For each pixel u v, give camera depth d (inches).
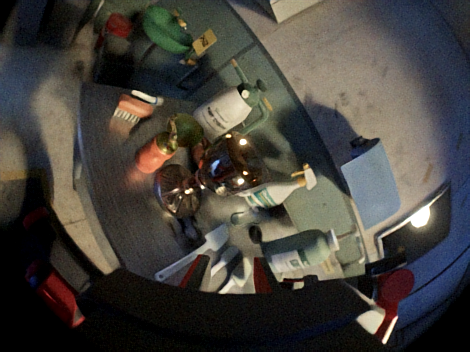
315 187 23.81
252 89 19.21
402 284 3.47
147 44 40.86
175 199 11.78
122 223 7.46
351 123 21.70
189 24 33.71
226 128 21.14
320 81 23.37
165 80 36.30
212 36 21.88
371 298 4.54
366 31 19.57
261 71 26.97
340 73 22.07
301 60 24.38
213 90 30.66
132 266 6.06
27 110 11.32
